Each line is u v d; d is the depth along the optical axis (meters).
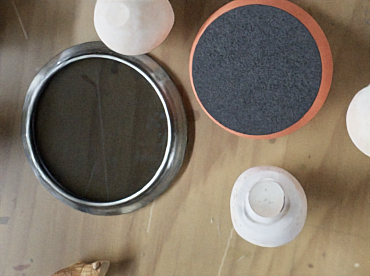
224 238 0.274
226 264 0.274
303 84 0.236
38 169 0.283
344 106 0.263
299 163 0.267
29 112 0.279
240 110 0.240
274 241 0.229
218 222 0.274
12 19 0.289
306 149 0.266
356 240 0.263
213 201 0.274
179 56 0.275
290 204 0.234
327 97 0.264
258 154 0.270
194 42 0.257
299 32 0.235
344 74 0.262
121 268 0.283
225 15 0.240
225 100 0.241
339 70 0.263
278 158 0.268
